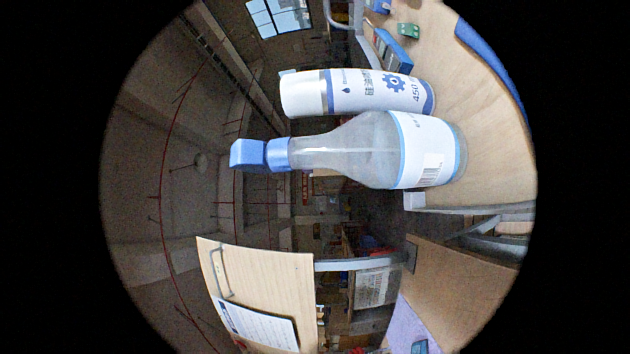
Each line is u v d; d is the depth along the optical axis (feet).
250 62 12.761
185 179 7.121
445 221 2.804
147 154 3.619
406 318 0.672
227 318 0.892
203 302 5.655
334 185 9.003
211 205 9.827
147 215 3.527
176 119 4.575
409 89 0.414
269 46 10.963
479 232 0.757
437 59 0.267
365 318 4.831
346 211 27.990
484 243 0.456
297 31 9.362
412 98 0.430
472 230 0.786
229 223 10.159
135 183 2.760
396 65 0.508
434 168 0.326
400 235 5.893
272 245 21.381
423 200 0.623
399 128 0.319
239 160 0.377
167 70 2.951
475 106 0.193
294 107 0.512
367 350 4.442
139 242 2.393
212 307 6.263
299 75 0.458
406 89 0.417
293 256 1.044
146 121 2.991
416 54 0.384
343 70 0.444
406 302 0.793
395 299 4.258
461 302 0.232
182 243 5.193
